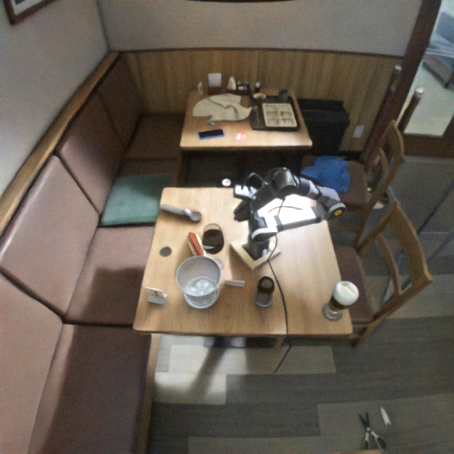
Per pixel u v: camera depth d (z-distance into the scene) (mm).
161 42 1959
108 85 1762
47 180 1180
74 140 1385
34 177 1161
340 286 878
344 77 2125
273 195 898
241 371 1528
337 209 995
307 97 2267
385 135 1714
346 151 2659
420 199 2344
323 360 1556
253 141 1636
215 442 1313
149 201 1684
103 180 1633
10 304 929
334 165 1811
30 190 1104
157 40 1948
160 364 1552
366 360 1547
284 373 1518
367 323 1258
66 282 1245
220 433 1339
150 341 1237
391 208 1249
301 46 1965
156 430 1345
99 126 1621
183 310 1001
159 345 1618
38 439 954
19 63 1092
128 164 1966
